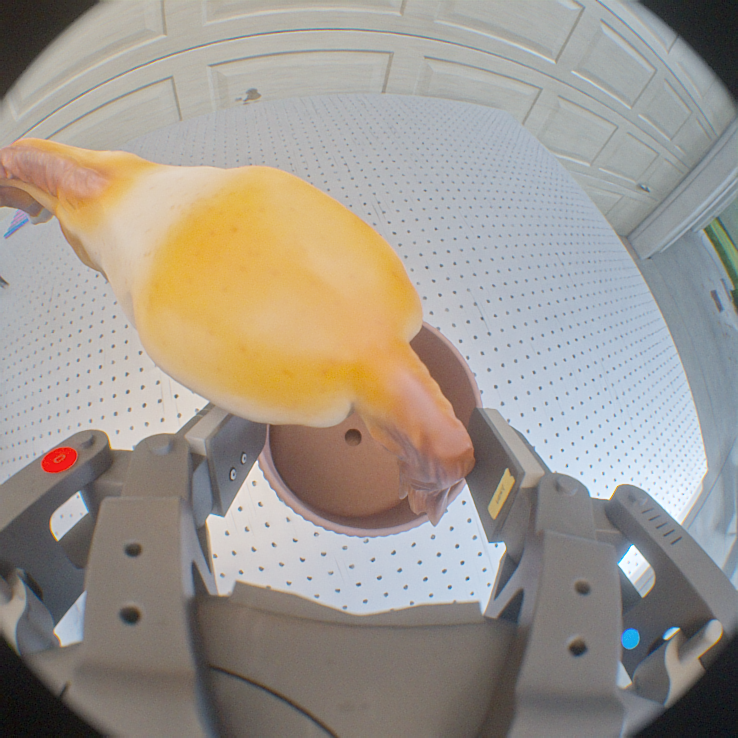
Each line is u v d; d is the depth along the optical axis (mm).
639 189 1337
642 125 794
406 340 62
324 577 306
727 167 698
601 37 388
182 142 513
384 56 584
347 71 614
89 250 61
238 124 550
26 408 288
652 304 561
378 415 59
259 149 518
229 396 53
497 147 650
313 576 304
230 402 54
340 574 310
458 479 79
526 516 54
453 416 66
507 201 561
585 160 1104
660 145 904
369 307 54
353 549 322
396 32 501
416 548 331
